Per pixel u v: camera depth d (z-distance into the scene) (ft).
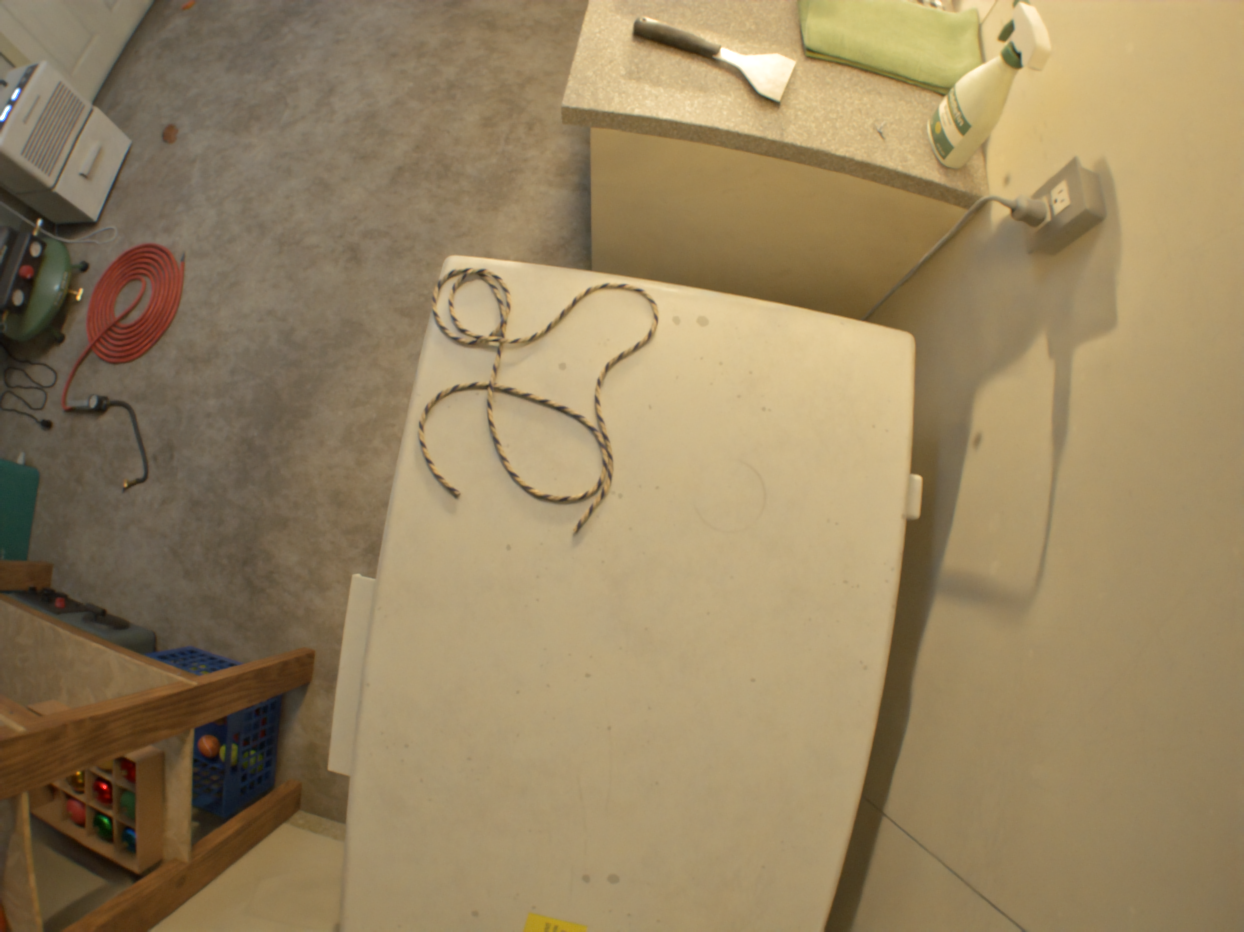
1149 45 1.225
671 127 2.457
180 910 2.778
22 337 4.930
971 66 2.313
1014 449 2.119
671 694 2.256
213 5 6.195
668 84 2.441
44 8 4.405
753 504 2.362
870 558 2.328
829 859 2.139
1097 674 1.438
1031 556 1.909
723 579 2.320
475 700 2.253
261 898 3.247
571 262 5.481
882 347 2.459
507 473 2.382
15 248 4.469
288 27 6.049
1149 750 1.144
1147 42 1.230
